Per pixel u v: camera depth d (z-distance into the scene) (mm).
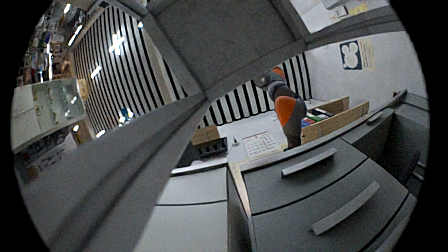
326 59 1311
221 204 265
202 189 336
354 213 99
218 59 279
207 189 330
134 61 1984
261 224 194
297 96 500
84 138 2810
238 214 352
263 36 248
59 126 810
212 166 419
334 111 1136
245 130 1851
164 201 318
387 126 221
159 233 205
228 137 1819
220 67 287
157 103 2295
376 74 504
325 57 1313
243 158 1215
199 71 291
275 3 191
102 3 244
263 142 1348
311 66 1788
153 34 217
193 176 410
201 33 251
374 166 135
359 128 278
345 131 308
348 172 187
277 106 498
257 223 199
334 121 817
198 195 316
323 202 168
